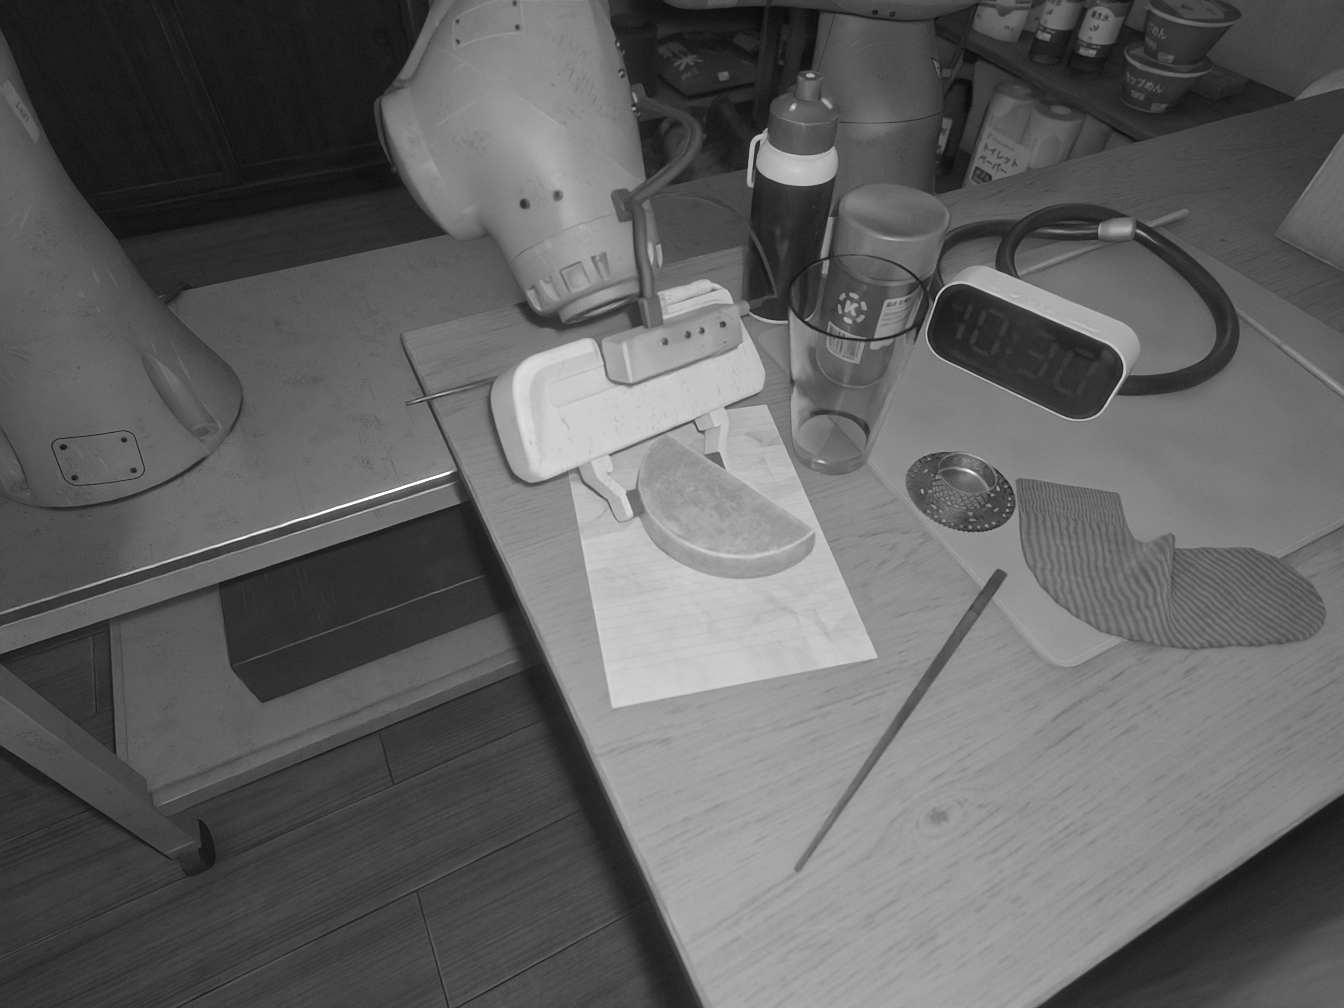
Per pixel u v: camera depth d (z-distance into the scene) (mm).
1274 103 1584
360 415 835
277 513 745
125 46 1835
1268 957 400
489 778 1199
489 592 1086
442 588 1038
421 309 958
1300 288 771
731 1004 368
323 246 2120
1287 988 327
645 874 406
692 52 2626
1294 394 662
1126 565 525
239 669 965
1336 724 471
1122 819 430
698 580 523
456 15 460
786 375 662
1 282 608
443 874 1109
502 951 1050
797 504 569
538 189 470
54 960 1030
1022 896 403
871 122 916
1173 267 773
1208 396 657
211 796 994
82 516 736
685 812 424
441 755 1221
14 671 1290
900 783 439
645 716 459
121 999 1004
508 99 452
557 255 481
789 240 641
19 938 1045
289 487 767
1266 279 779
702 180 1187
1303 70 1598
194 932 1055
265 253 2089
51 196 602
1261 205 874
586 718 457
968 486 578
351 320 940
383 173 2291
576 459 496
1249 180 911
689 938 385
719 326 485
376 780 1192
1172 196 882
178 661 1069
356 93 2130
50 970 1023
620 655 485
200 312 940
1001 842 420
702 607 509
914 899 400
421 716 1261
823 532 554
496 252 1044
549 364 480
